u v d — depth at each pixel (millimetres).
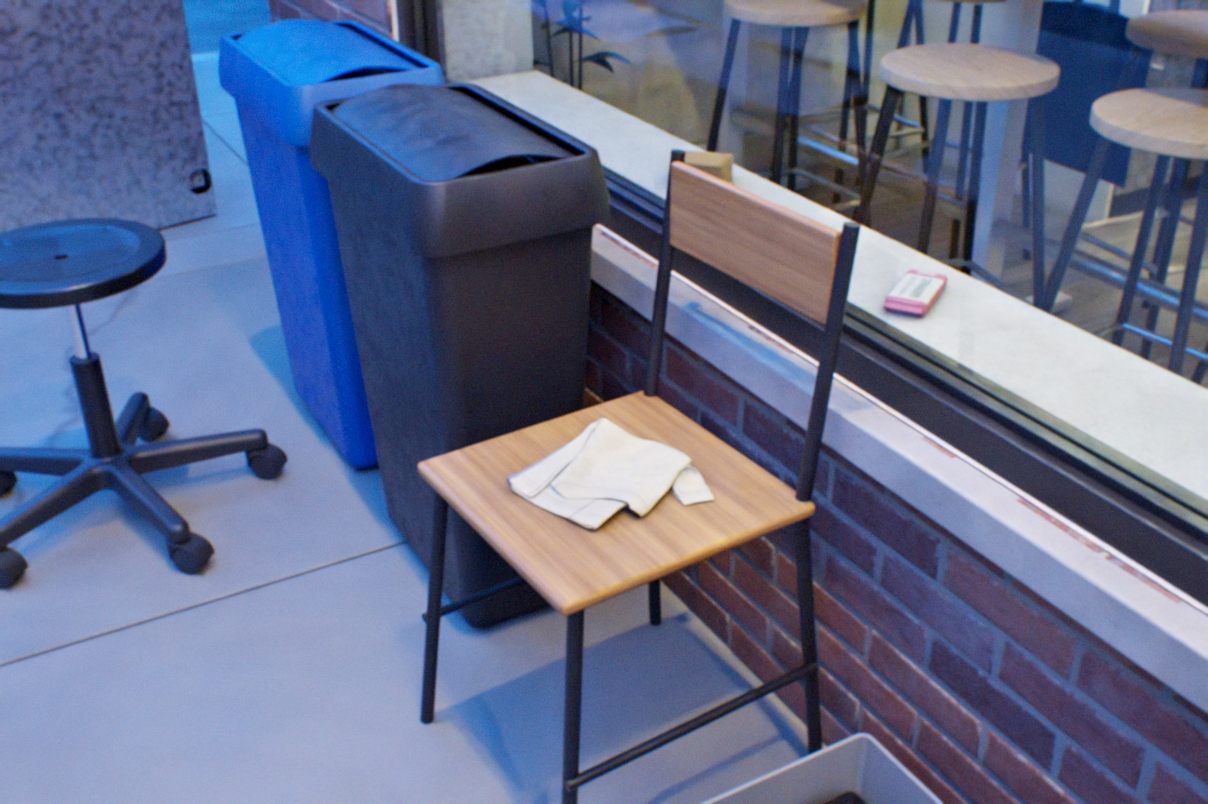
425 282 1767
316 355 2517
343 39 2381
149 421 2641
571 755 1531
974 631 1503
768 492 1628
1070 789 1425
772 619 1920
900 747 1698
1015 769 1497
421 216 1689
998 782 1536
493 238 1734
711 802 1564
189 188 3819
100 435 2353
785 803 1640
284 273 2561
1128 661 1298
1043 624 1395
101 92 3503
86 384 2300
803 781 1640
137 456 2409
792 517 1589
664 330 1819
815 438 1568
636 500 1579
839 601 1746
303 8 3275
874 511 1619
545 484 1628
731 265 1650
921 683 1621
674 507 1599
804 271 1528
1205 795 1254
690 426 1780
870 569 1658
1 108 3343
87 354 2290
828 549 1739
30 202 3479
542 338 1877
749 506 1600
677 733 1616
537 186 1742
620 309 2113
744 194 1590
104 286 2097
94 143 3540
